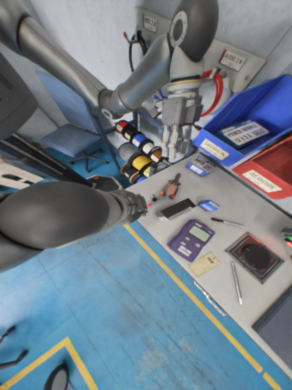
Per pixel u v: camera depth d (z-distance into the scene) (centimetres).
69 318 96.6
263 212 47.7
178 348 93.2
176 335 96.0
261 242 42.8
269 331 32.5
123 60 53.9
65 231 6.7
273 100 29.2
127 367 87.9
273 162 31.2
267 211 47.9
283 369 31.0
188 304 104.0
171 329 97.2
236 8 24.6
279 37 23.5
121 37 46.9
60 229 6.5
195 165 48.7
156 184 50.0
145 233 125.0
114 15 42.9
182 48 16.7
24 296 100.4
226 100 37.0
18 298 99.7
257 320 34.4
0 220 5.9
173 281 110.0
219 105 39.3
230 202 48.6
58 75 30.6
